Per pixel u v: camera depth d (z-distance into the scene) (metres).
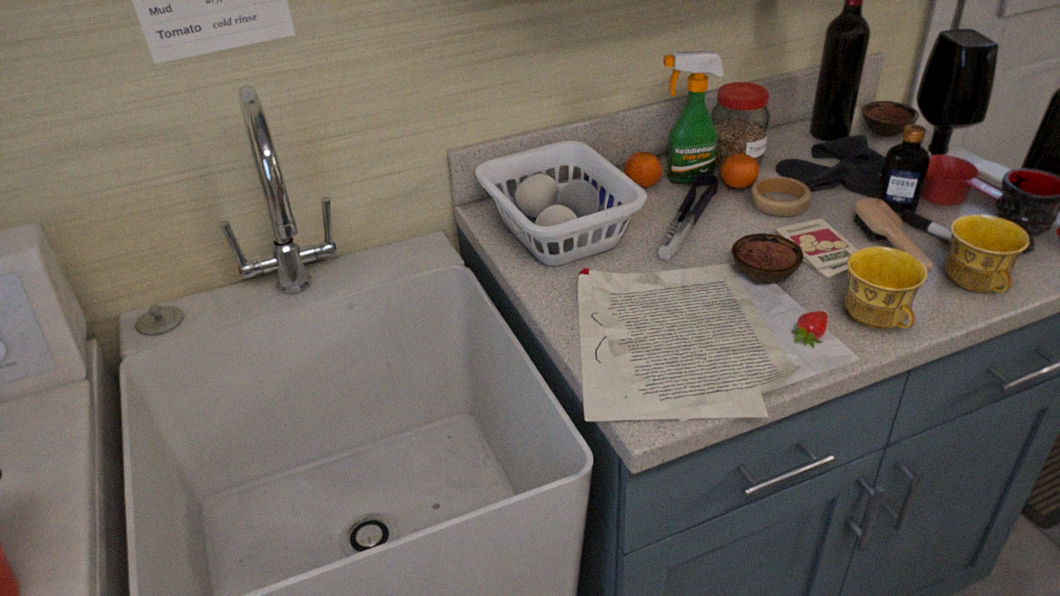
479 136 1.365
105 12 1.049
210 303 1.279
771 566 1.294
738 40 1.469
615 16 1.345
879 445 1.206
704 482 1.071
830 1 1.504
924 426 1.231
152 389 1.225
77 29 1.046
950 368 1.168
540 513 0.984
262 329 1.253
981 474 1.428
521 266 1.247
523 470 1.273
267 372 1.294
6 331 1.029
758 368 1.044
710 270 1.218
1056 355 1.281
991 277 1.124
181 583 1.062
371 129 1.282
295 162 1.261
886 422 1.178
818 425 1.108
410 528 1.303
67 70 1.067
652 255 1.257
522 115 1.376
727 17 1.433
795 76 1.540
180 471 1.290
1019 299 1.136
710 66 1.317
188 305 1.277
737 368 1.045
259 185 1.258
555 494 0.974
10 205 1.128
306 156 1.263
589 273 1.191
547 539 1.025
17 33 1.022
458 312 1.378
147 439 1.149
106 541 0.945
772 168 1.459
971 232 1.178
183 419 1.275
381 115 1.276
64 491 0.928
